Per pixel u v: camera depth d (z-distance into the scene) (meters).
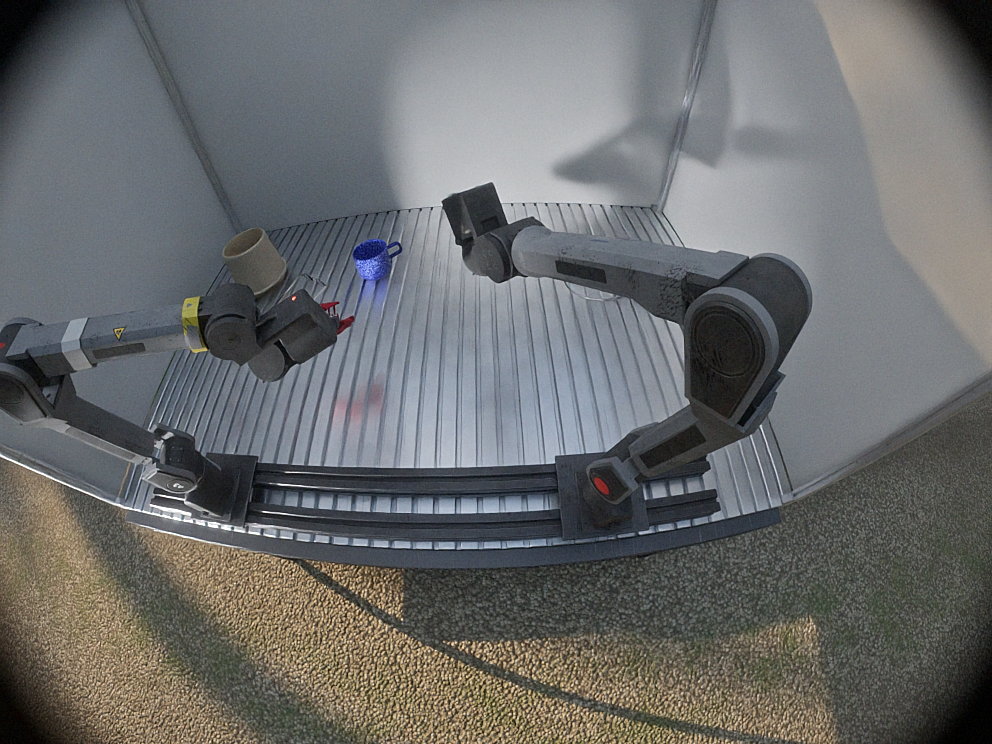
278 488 0.575
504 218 0.426
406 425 0.663
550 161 0.962
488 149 0.928
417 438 0.661
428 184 1.015
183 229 0.782
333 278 0.906
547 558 0.529
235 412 0.688
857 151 0.333
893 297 0.327
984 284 0.197
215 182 0.869
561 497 0.537
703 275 0.191
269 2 0.504
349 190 1.004
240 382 0.725
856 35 0.261
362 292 0.885
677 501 0.527
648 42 0.641
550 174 0.999
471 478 0.572
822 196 0.429
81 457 0.467
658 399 0.681
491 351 0.754
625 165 0.961
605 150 0.923
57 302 0.419
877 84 0.263
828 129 0.374
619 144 0.903
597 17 0.602
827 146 0.387
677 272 0.211
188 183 0.768
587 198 1.068
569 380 0.712
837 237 0.416
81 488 0.446
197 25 0.496
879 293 0.351
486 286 0.863
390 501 0.583
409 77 0.732
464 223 0.425
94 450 0.503
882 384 0.356
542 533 0.513
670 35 0.616
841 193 0.387
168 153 0.663
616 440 0.636
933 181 0.233
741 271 0.189
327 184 0.974
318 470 0.571
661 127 0.843
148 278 0.672
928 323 0.275
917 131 0.234
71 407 0.265
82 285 0.476
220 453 0.576
